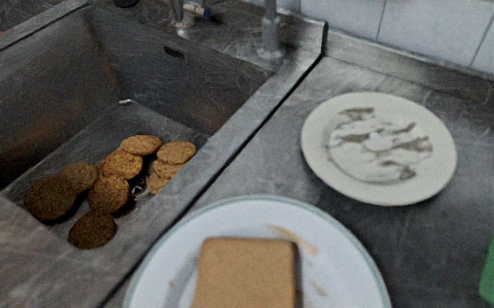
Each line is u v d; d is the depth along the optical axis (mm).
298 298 400
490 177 502
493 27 529
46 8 978
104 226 780
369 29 633
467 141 545
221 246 421
